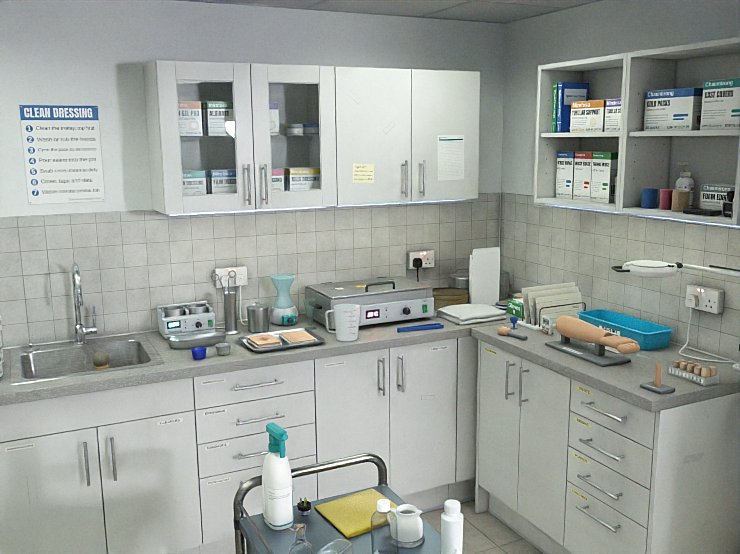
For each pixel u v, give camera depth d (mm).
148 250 3216
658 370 2451
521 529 3260
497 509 3419
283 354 2915
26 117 2926
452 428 3393
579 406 2740
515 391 3097
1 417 2533
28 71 2906
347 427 3146
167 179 2907
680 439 2453
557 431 2870
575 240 3485
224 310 3214
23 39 2880
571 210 3491
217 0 3124
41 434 2600
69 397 2621
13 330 3031
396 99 3287
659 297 3055
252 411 2940
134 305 3229
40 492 2631
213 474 2912
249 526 1833
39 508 2639
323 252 3585
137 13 3046
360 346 3062
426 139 3388
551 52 3530
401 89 3290
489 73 3840
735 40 2342
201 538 2935
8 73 2877
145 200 3184
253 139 3033
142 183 3167
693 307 2862
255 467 2989
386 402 3211
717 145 2712
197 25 3158
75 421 2644
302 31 3365
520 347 2978
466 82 3430
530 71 3683
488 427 3308
